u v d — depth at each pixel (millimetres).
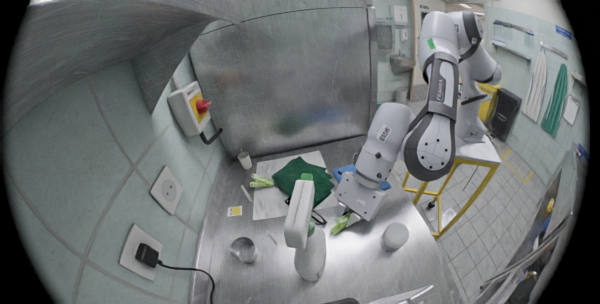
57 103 61
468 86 449
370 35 507
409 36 2277
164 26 156
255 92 574
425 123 228
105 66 148
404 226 298
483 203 848
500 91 1121
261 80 554
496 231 559
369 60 551
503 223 556
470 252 594
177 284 202
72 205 67
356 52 533
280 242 385
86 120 121
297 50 514
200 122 424
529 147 716
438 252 247
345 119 672
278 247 373
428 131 220
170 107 370
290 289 273
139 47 183
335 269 301
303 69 551
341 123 680
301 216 176
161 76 255
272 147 705
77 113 102
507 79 1020
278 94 588
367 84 601
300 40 498
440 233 724
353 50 528
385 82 2726
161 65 244
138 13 79
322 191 485
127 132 216
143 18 95
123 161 195
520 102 811
